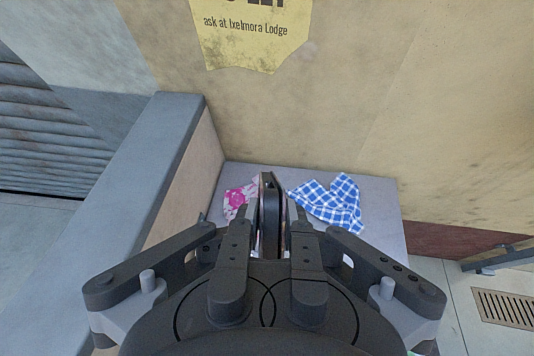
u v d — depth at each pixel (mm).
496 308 1197
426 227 1000
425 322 80
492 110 483
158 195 405
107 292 77
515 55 395
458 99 470
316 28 393
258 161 750
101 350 322
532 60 399
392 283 87
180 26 421
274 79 487
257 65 464
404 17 365
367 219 628
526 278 1274
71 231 365
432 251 1246
